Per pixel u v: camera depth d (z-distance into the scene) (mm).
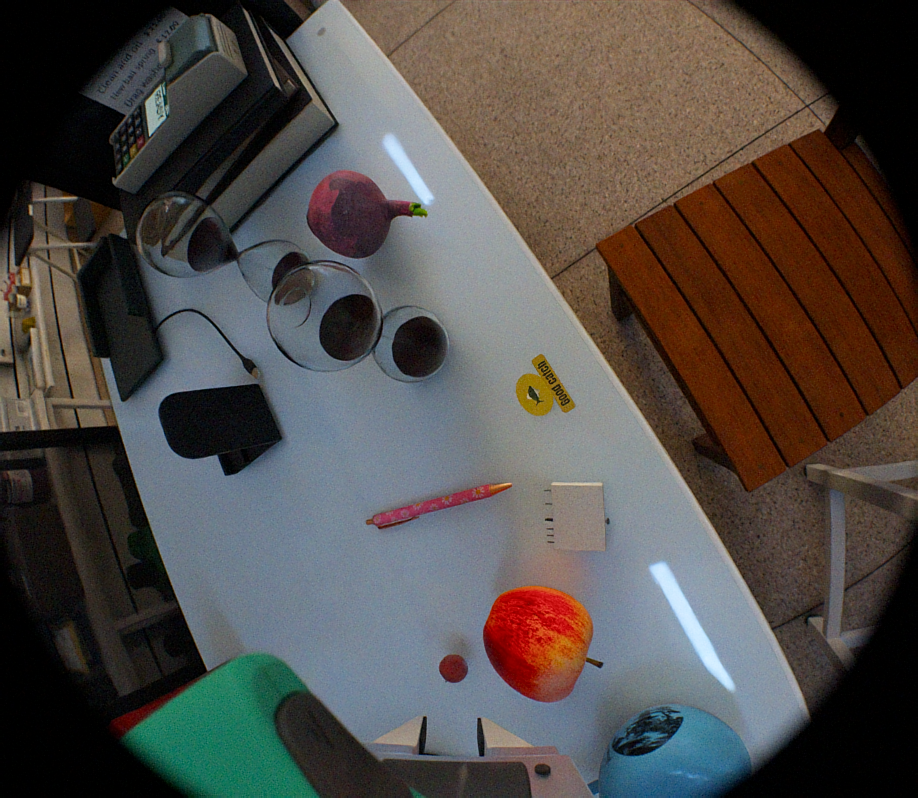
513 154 1133
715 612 279
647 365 990
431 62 1243
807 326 505
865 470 702
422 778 116
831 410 491
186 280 501
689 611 286
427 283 374
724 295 546
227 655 456
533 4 1123
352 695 389
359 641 388
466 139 1188
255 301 452
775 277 522
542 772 137
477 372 354
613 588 307
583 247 1055
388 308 388
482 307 354
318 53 439
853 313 483
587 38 1062
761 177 535
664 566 294
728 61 923
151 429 517
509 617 270
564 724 314
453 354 362
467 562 351
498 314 349
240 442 387
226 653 456
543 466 330
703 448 811
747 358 534
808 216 505
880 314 468
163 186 393
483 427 350
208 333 480
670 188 979
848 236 484
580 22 1069
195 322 490
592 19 1057
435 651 358
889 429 784
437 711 356
